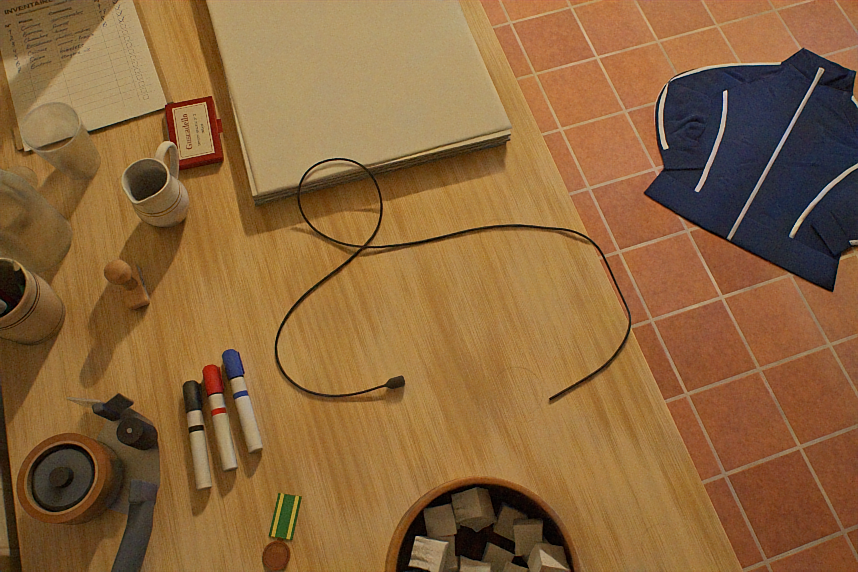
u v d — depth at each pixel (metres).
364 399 0.872
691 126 1.932
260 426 0.857
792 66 2.026
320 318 0.911
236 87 1.006
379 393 0.876
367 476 0.838
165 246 0.944
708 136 1.934
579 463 0.849
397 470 0.841
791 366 1.700
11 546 0.824
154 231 0.952
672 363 1.696
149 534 0.780
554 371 0.891
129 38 1.065
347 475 0.838
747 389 1.676
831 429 1.645
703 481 1.594
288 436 0.854
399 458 0.847
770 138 1.932
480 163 1.002
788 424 1.647
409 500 0.829
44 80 1.033
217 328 0.903
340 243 0.946
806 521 1.567
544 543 0.728
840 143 1.937
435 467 0.843
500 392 0.879
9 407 0.859
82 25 1.073
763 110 1.968
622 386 0.885
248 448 0.833
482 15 1.103
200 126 1.000
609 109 1.968
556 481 0.840
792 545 1.547
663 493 0.838
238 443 0.849
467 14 1.103
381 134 0.981
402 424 0.862
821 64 2.034
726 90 1.999
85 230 0.950
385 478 0.838
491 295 0.927
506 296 0.927
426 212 0.971
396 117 0.992
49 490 0.777
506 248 0.953
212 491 0.828
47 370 0.878
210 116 1.007
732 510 1.572
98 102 1.021
